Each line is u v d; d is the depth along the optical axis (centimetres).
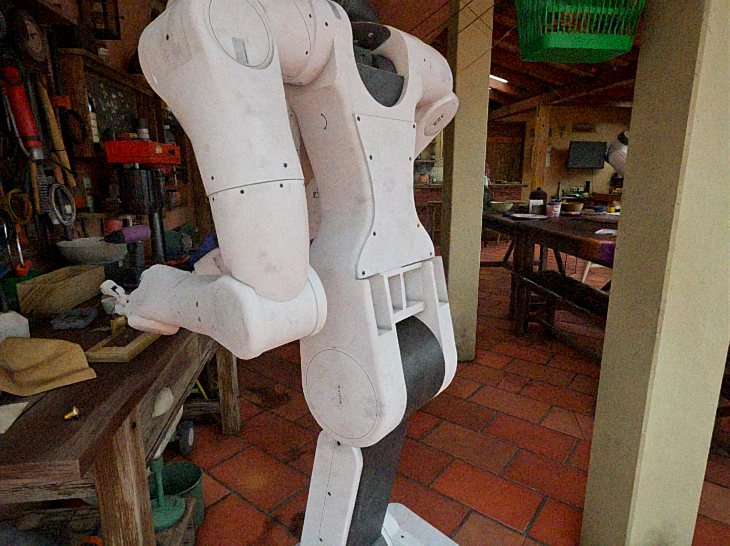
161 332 74.6
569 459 184.8
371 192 58.3
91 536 115.8
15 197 131.9
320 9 50.1
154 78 43.5
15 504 141.9
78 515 131.5
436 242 736.6
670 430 109.4
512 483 170.4
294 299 45.1
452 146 250.2
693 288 101.5
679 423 109.2
